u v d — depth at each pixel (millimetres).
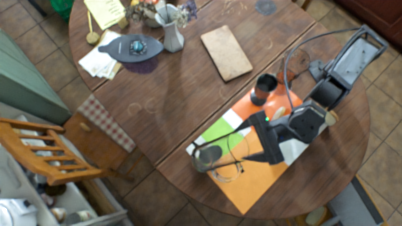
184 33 1161
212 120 1030
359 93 1061
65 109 1716
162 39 1152
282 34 1155
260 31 1161
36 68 1949
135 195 1653
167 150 994
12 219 810
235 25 1172
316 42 1140
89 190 1418
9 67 1351
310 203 928
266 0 1215
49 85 1819
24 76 1461
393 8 1733
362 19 2035
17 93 1327
